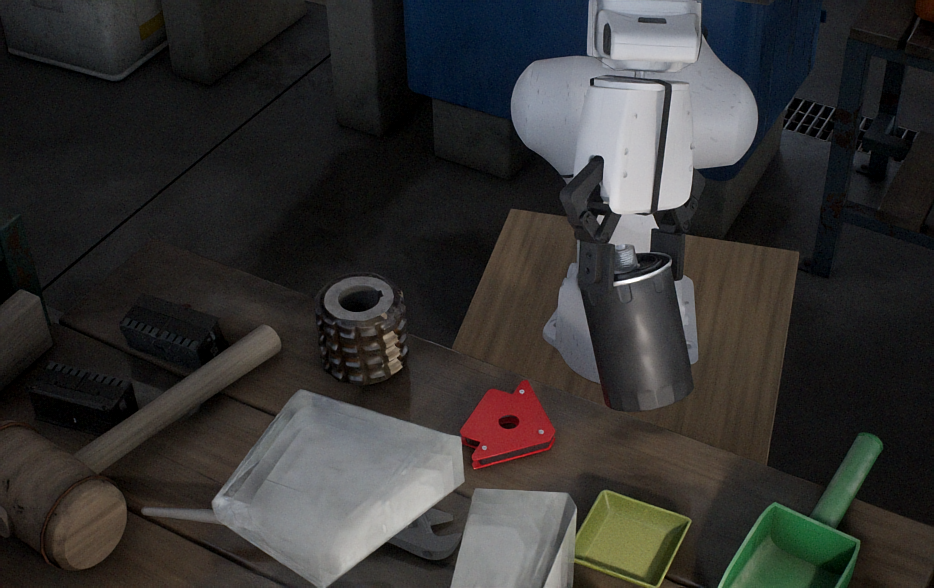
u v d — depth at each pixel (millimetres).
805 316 2598
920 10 2310
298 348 1436
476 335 1692
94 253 2800
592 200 1093
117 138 3123
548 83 1421
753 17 2384
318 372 1408
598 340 1127
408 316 2627
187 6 3155
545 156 1465
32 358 1421
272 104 3211
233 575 1211
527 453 1310
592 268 1085
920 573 1189
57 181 3000
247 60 3369
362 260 2759
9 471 1195
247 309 1486
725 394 1602
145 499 1281
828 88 3215
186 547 1236
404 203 2901
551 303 1734
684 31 1009
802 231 2798
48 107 3237
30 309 1395
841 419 2389
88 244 2823
